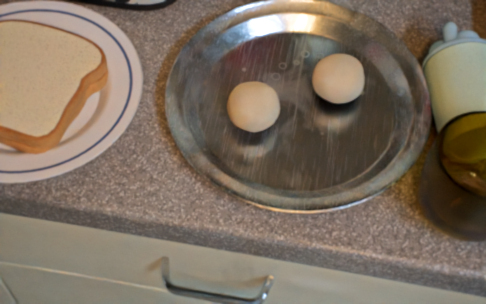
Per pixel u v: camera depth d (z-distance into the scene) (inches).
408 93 25.65
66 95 24.26
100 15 26.99
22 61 25.00
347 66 25.01
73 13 27.11
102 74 25.30
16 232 28.29
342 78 24.80
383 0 28.65
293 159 24.66
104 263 29.35
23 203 24.12
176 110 25.00
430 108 25.03
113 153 24.77
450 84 23.85
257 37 27.51
